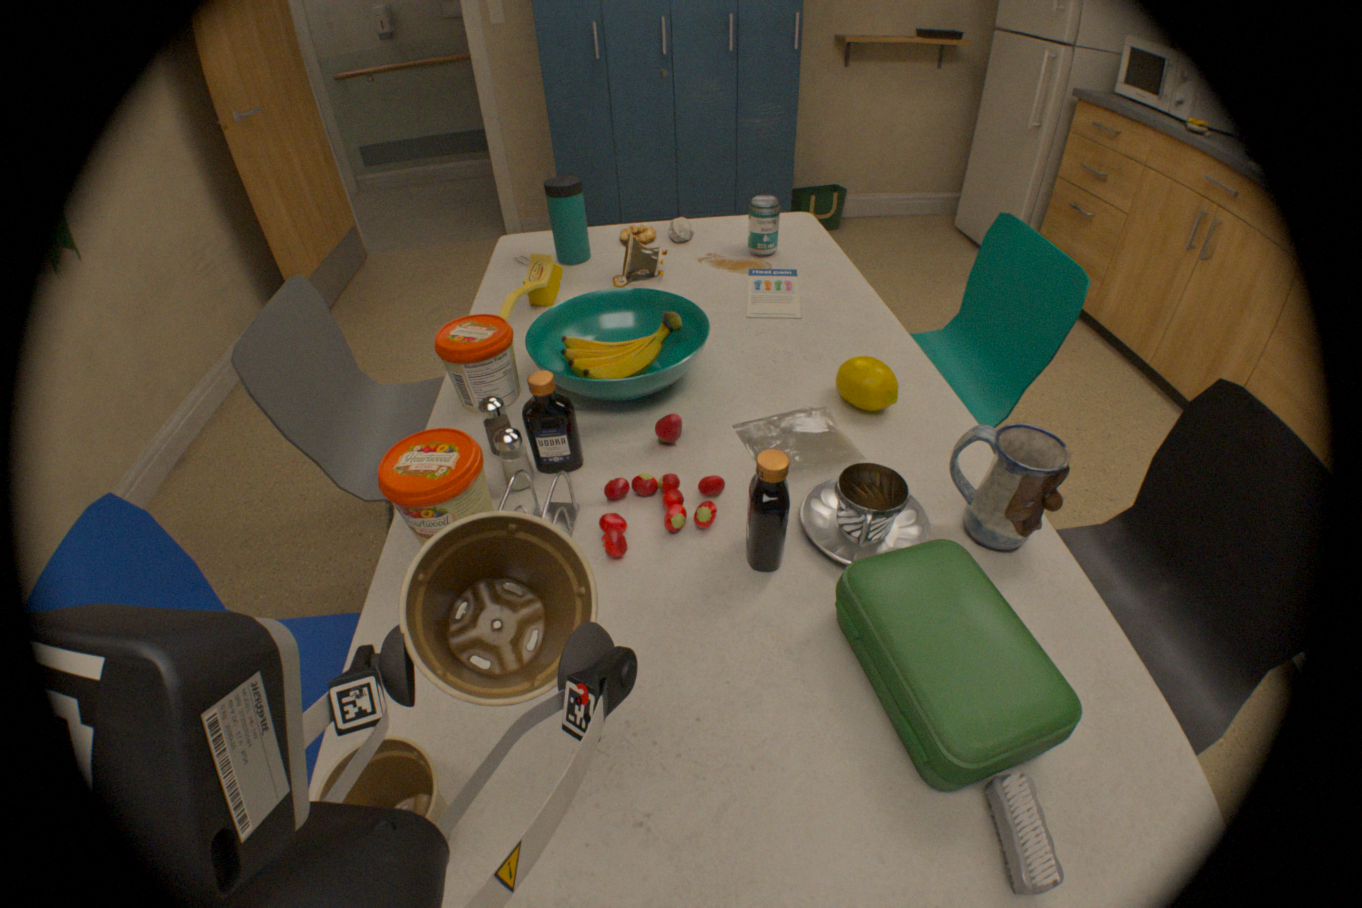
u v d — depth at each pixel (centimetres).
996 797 41.5
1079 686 50.3
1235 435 75.3
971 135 317.1
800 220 140.0
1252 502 72.8
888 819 43.5
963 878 39.7
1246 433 73.6
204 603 82.5
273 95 235.0
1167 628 83.5
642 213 293.5
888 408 82.6
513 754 49.0
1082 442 184.8
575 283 118.5
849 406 83.4
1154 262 193.8
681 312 93.4
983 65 290.7
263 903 10.0
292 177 252.9
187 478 192.7
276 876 11.0
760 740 49.0
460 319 85.1
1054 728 40.9
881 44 282.7
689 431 80.8
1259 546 71.6
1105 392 204.9
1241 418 74.2
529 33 268.3
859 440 77.7
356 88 402.0
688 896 40.4
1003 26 244.3
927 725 42.4
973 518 62.2
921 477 71.9
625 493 70.7
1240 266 156.0
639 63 246.5
